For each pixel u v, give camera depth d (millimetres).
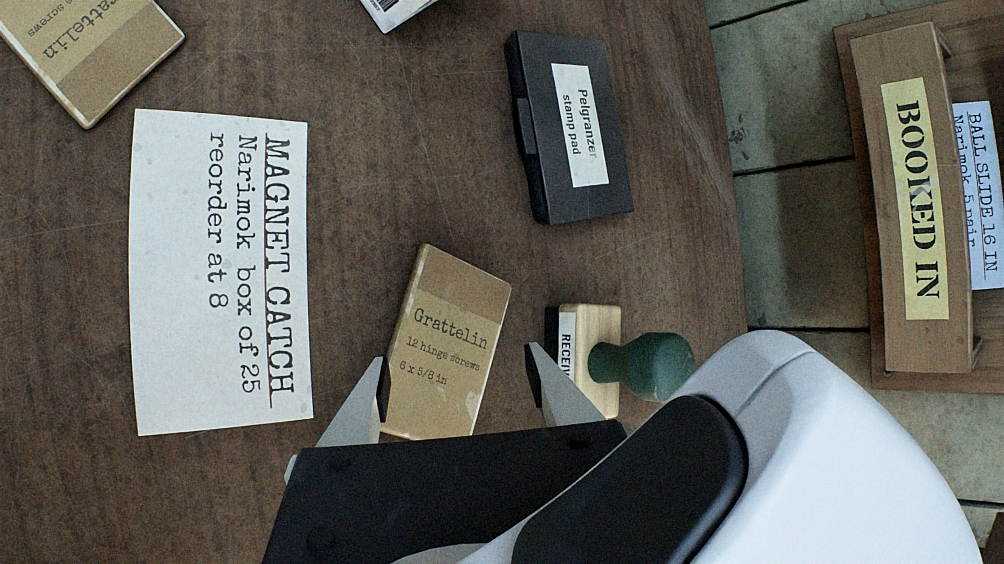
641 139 400
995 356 335
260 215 243
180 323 221
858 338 437
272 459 243
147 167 213
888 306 348
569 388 209
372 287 276
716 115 463
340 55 267
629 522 61
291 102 253
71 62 187
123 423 205
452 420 292
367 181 276
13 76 177
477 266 313
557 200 327
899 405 412
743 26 478
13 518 173
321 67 261
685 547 52
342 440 186
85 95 191
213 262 230
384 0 262
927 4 349
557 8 355
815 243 460
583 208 339
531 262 335
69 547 186
